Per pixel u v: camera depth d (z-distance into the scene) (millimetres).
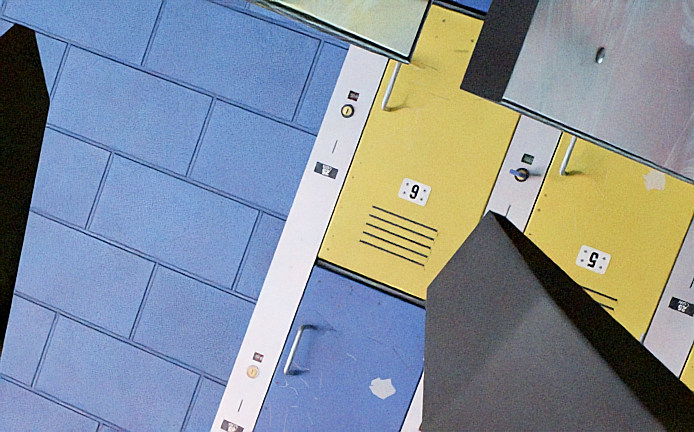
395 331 3834
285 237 3922
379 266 3841
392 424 3845
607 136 1543
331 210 3879
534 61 1284
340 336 3881
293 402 3929
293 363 3925
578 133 1455
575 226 3677
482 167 3746
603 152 3648
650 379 139
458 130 3762
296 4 908
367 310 3855
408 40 1058
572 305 146
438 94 3775
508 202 3730
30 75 137
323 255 3888
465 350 156
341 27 968
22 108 129
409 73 3797
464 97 3754
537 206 3705
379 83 3826
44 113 131
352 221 3859
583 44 1373
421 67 3786
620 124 1565
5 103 129
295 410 3928
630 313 3642
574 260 3681
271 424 3951
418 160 3798
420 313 3811
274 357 3944
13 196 115
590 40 1385
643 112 1620
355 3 971
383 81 3819
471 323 156
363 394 3867
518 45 1243
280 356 3946
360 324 3863
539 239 3707
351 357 3874
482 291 156
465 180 3761
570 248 3683
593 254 3664
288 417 3935
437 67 3773
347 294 3871
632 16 1463
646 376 139
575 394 140
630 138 1616
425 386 161
